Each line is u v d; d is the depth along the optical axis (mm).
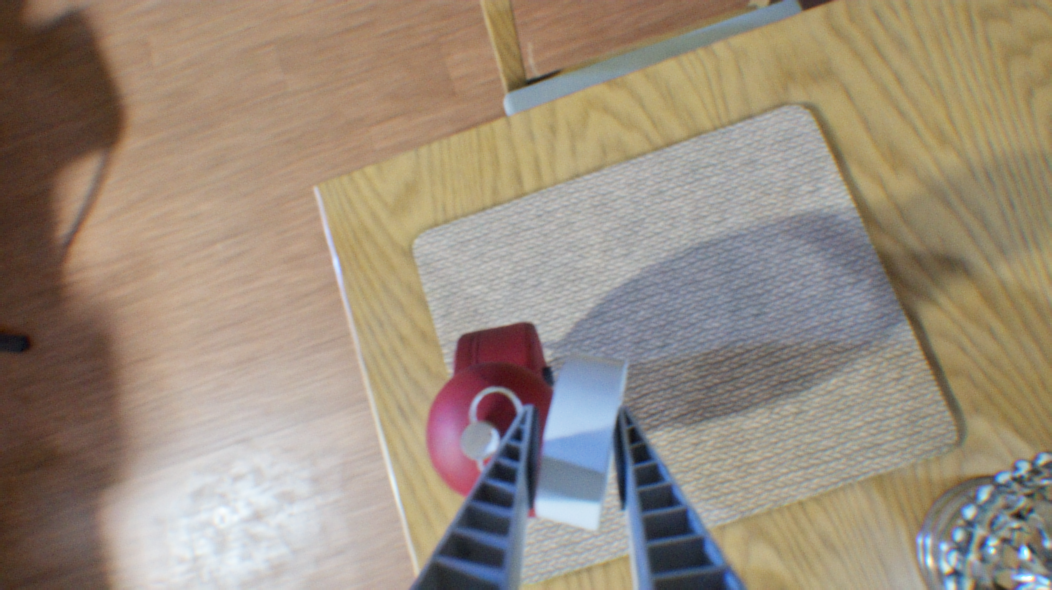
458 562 125
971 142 387
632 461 157
